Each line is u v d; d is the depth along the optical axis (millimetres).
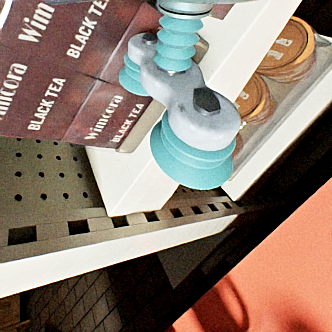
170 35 71
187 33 67
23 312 2101
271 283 247
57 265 162
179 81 77
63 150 269
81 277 1648
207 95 67
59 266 164
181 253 560
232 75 167
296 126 325
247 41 153
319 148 494
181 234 259
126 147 187
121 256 210
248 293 260
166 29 70
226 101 68
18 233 157
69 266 171
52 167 235
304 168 503
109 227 192
